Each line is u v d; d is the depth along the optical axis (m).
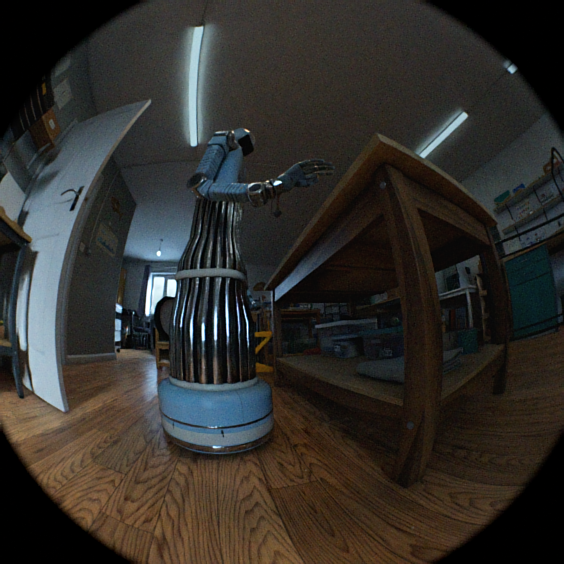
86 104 0.579
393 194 0.416
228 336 0.657
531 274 0.856
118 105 0.913
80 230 1.294
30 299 0.384
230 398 0.560
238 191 0.656
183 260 0.742
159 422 0.663
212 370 0.622
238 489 0.322
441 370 0.321
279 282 1.567
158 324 1.918
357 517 0.185
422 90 0.950
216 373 0.605
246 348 0.725
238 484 0.345
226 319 0.673
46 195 0.485
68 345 1.088
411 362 0.354
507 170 1.142
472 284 1.943
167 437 0.547
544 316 0.639
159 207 2.847
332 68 0.987
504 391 0.422
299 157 2.178
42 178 0.476
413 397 0.326
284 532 0.165
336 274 1.134
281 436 0.677
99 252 1.754
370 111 1.419
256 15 0.411
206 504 0.235
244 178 1.048
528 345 0.710
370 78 1.019
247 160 2.187
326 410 0.953
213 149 0.765
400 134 1.631
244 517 0.210
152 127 1.395
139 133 1.402
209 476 0.363
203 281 0.702
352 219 0.623
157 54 0.558
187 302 0.696
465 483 0.128
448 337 0.744
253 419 0.576
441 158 1.798
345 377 0.715
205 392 0.562
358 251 0.888
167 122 1.402
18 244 0.263
